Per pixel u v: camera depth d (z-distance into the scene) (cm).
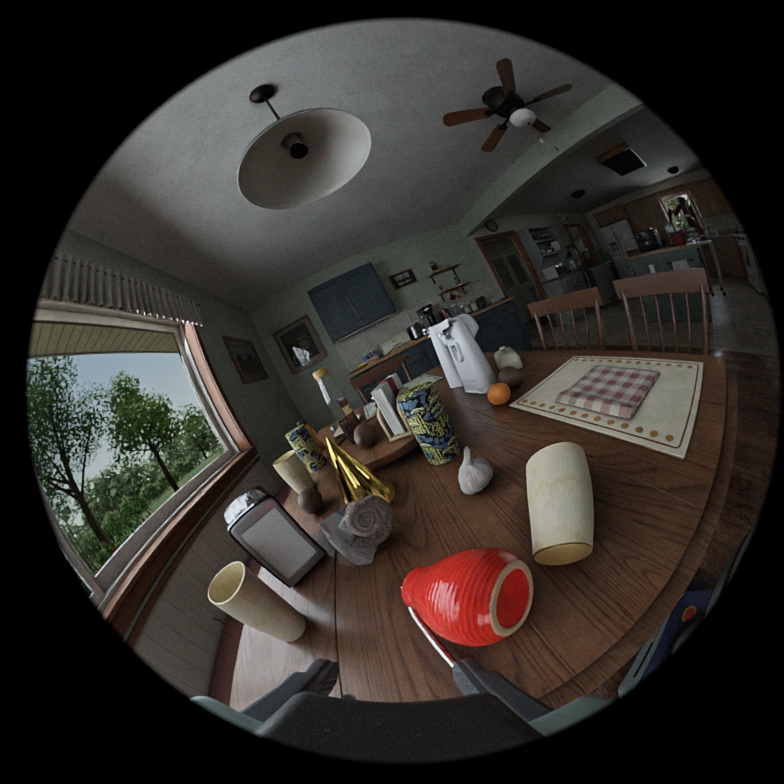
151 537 36.1
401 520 32.7
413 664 9.9
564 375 47.6
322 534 36.3
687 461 10.8
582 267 372.6
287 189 45.7
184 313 103.3
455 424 56.0
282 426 220.6
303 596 22.0
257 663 8.7
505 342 287.3
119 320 50.7
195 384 121.5
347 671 9.6
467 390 72.6
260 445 159.5
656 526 9.4
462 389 77.6
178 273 102.0
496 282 336.0
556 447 20.7
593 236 384.9
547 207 306.3
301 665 9.9
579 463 17.8
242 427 143.6
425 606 11.7
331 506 45.0
